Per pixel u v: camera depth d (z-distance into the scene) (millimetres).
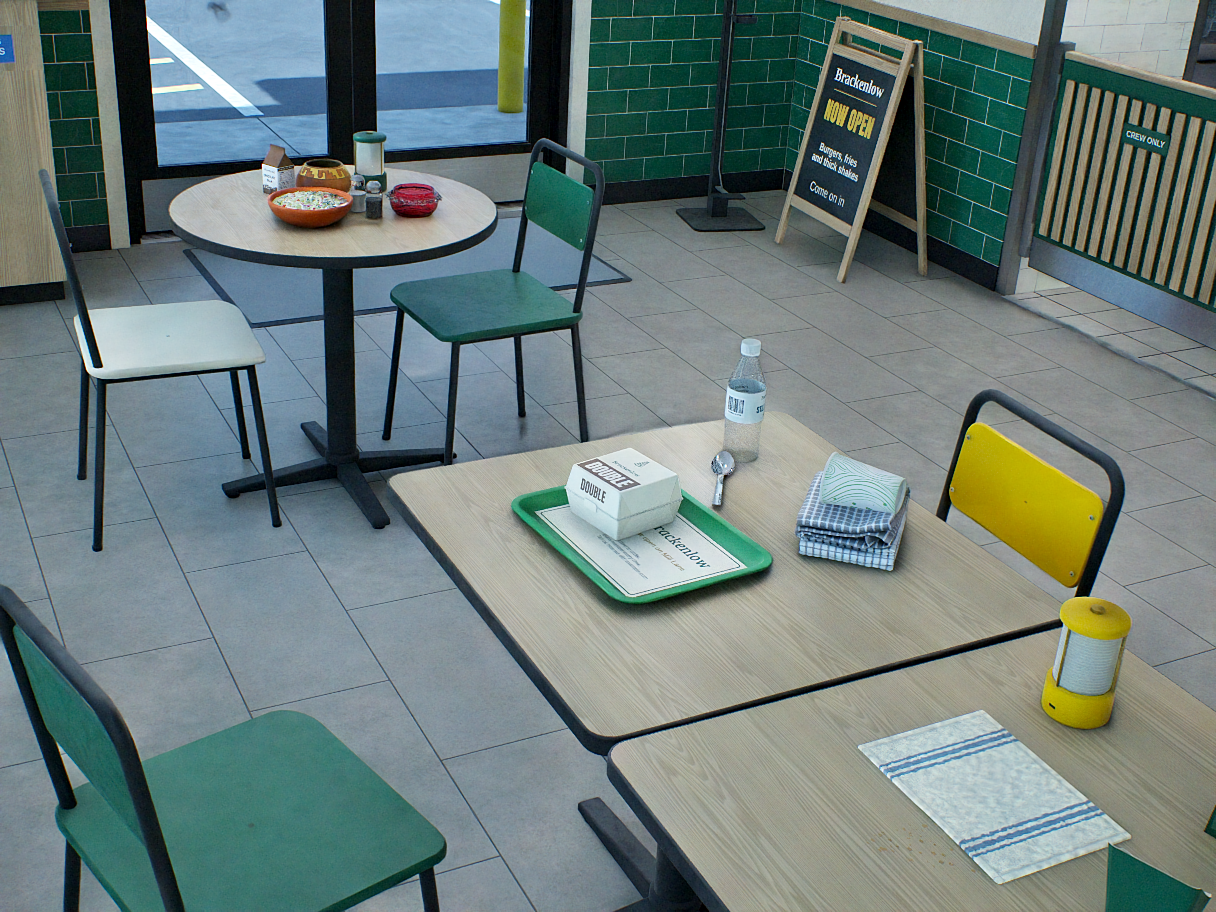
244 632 3285
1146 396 4816
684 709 1820
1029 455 2481
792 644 1966
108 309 3749
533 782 2864
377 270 5525
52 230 4911
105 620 3299
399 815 2064
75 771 2821
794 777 1710
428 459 4062
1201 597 3648
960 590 2119
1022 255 5583
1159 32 5475
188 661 3172
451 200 3772
